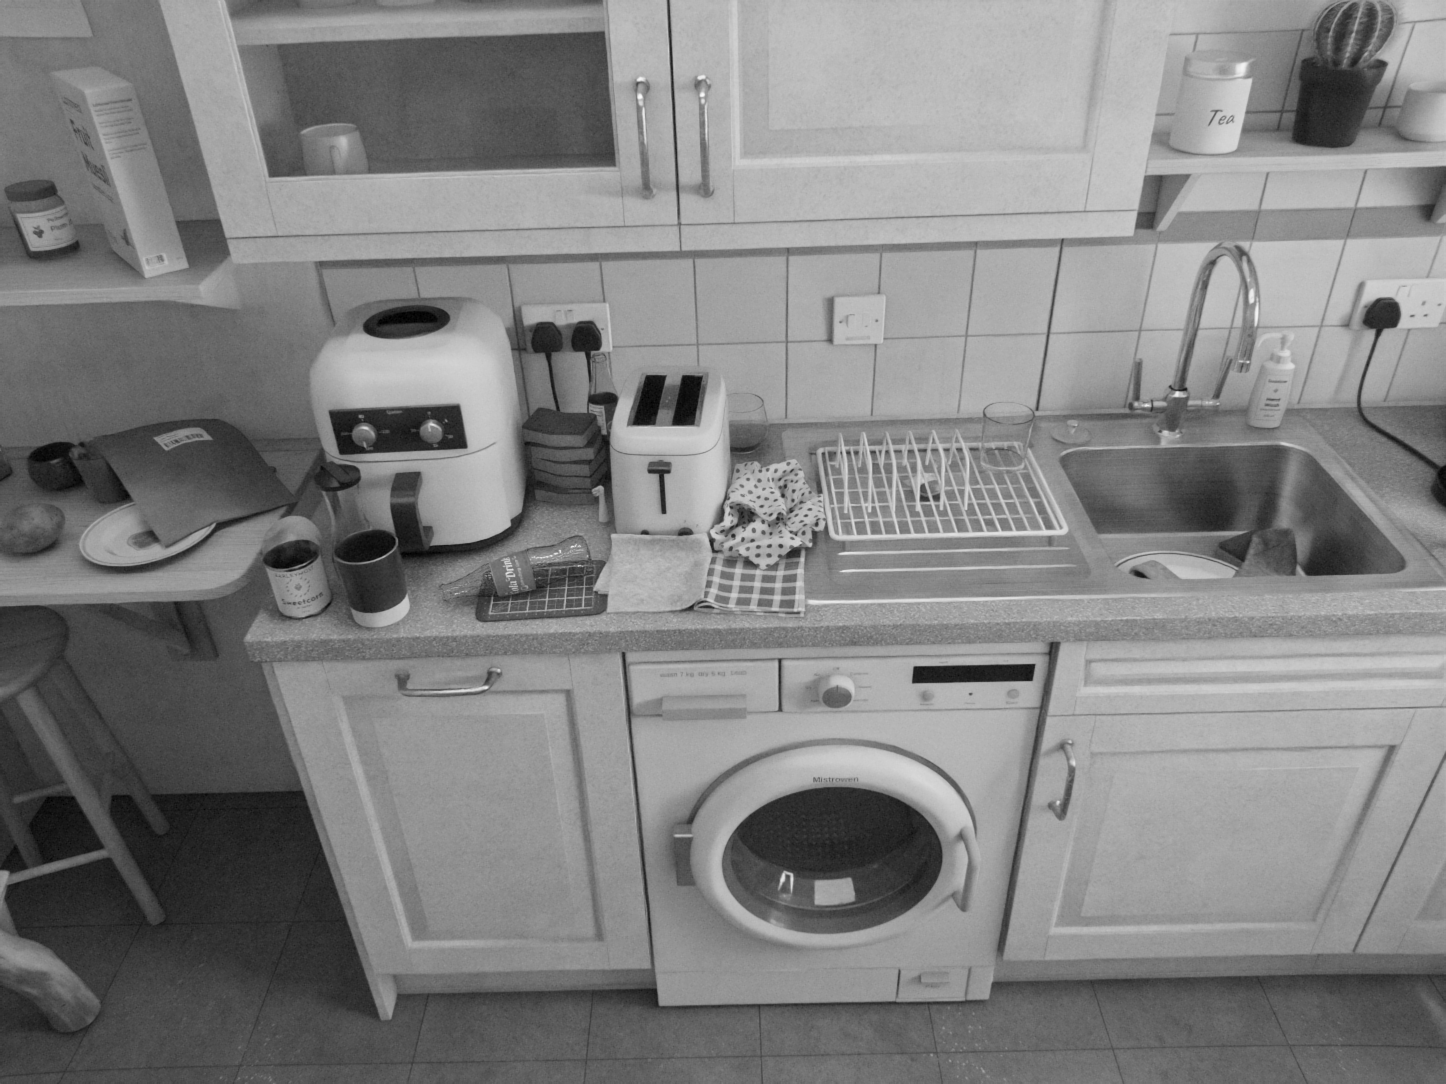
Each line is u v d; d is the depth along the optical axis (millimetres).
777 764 1638
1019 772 1685
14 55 1646
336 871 1799
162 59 1647
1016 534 1622
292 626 1524
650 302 1854
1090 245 1803
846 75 1361
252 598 2210
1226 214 1773
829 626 1491
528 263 1817
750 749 1658
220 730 2410
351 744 1634
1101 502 1914
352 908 1851
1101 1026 1979
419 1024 2024
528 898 1827
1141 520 1932
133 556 1692
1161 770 1664
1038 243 1799
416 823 1725
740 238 1478
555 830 1736
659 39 1337
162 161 1730
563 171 1429
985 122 1393
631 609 1526
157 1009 2065
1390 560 1613
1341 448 1839
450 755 1644
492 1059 1963
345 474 1489
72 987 1981
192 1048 1997
